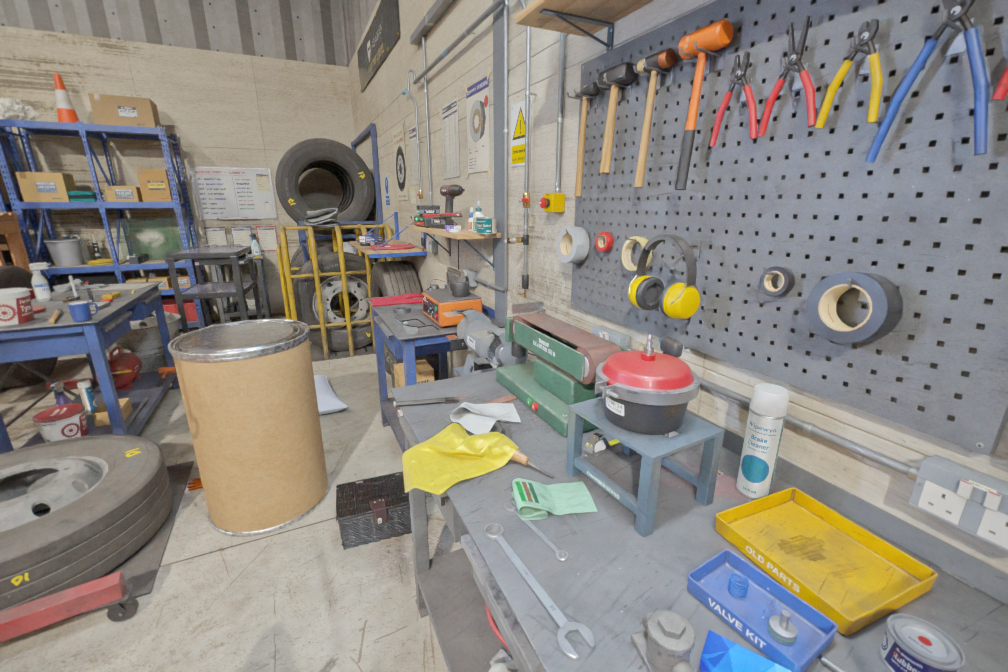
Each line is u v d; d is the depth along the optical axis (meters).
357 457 2.690
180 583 1.800
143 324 4.079
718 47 0.938
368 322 4.606
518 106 1.850
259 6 5.301
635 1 1.151
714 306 1.072
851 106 0.767
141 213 5.241
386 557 1.930
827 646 0.611
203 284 4.712
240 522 2.037
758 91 0.910
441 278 3.168
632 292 1.119
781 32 0.856
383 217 4.836
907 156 0.707
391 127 3.991
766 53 0.886
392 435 2.943
